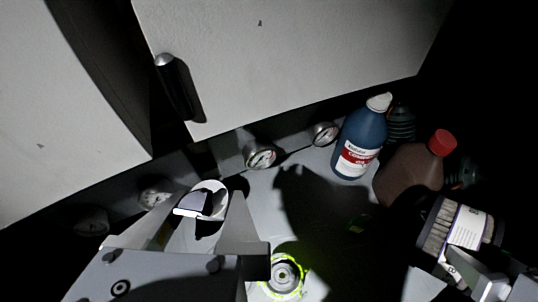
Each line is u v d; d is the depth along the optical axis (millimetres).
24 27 52
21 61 60
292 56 152
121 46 152
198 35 108
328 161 516
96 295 54
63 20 67
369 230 423
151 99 399
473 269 127
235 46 125
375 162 521
